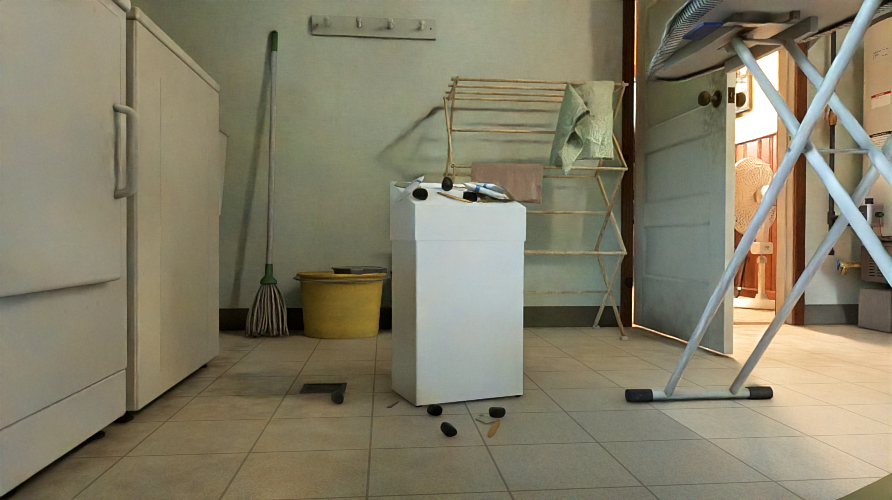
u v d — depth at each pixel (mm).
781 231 3157
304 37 2835
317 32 2822
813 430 1358
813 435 1323
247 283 2825
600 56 2979
